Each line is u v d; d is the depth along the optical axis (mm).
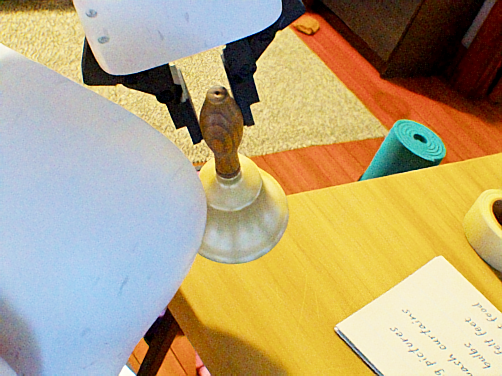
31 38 2033
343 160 2175
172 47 357
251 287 589
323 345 570
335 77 2549
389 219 733
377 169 1163
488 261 740
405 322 617
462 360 607
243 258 512
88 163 228
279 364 539
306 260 639
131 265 227
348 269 651
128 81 382
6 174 221
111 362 267
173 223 237
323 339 575
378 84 2652
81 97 249
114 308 230
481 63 2780
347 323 590
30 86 240
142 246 229
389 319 613
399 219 740
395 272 673
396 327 608
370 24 2669
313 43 2701
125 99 1981
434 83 2864
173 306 571
